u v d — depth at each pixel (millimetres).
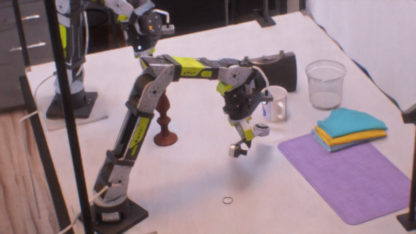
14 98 4378
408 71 2702
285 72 2859
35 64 4318
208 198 2478
